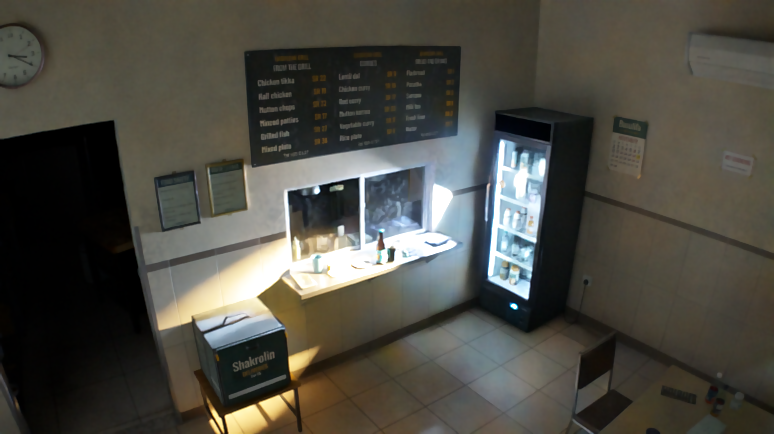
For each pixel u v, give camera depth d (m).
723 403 2.217
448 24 3.579
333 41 3.082
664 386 2.498
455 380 3.769
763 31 2.679
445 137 3.904
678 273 3.601
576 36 3.897
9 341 3.658
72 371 3.680
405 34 3.385
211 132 2.804
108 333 4.236
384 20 3.251
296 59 2.951
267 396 2.960
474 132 4.080
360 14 3.132
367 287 3.895
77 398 3.383
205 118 2.757
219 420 3.307
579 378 2.690
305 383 3.727
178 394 3.171
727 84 2.984
